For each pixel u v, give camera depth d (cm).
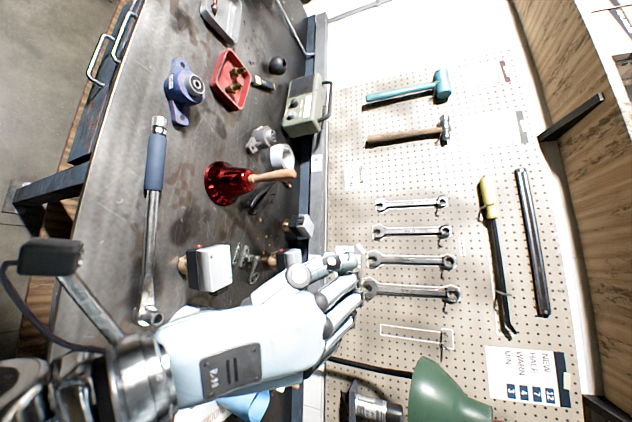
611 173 49.6
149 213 39.4
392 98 94.8
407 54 98.7
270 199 80.5
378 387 73.5
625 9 51.5
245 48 71.7
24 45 76.3
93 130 46.6
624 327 47.1
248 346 14.7
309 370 18.4
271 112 84.7
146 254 38.5
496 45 83.6
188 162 50.2
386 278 80.4
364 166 93.3
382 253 82.9
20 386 8.9
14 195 73.4
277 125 88.3
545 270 62.6
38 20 79.7
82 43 94.9
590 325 57.0
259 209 68.8
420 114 88.4
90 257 32.5
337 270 20.7
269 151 81.9
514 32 81.8
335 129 103.1
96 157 34.0
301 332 16.3
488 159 75.2
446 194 78.4
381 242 83.9
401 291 75.9
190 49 51.8
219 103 60.1
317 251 90.4
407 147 87.7
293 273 18.7
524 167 70.3
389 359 74.2
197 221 51.6
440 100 86.3
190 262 43.1
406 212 82.6
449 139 81.9
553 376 56.5
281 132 90.9
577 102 58.3
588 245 58.5
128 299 37.0
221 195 55.9
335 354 81.6
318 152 100.6
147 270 38.2
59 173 53.8
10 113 73.5
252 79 72.5
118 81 37.3
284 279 18.2
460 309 69.3
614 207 49.4
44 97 82.9
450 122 83.0
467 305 68.8
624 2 51.8
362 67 107.0
